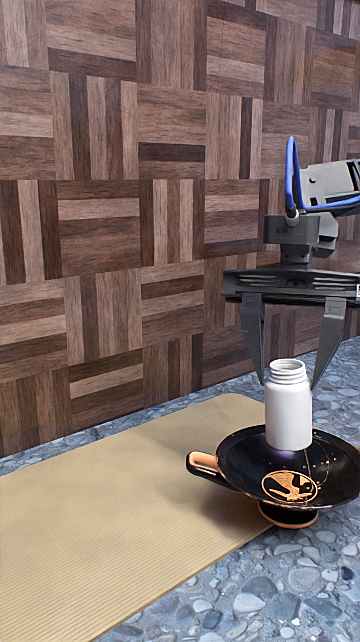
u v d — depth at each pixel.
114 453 0.663
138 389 0.782
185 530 0.519
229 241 0.837
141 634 0.406
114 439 0.699
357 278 0.488
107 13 0.620
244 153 0.816
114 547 0.495
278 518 0.526
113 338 0.731
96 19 0.613
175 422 0.747
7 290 0.616
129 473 0.619
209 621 0.418
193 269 0.800
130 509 0.552
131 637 0.403
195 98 0.731
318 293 0.499
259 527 0.523
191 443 0.688
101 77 0.633
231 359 0.904
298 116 0.878
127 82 0.657
